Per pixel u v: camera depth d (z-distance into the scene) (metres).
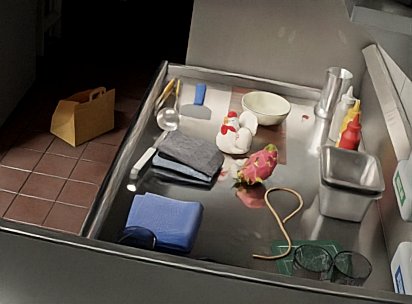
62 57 4.204
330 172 1.547
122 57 4.337
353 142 1.595
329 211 1.450
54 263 0.421
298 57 2.015
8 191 2.794
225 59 2.054
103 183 1.398
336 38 1.959
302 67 2.033
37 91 3.708
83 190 2.891
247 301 0.417
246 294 0.423
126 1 5.246
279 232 1.386
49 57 4.177
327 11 1.913
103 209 1.334
